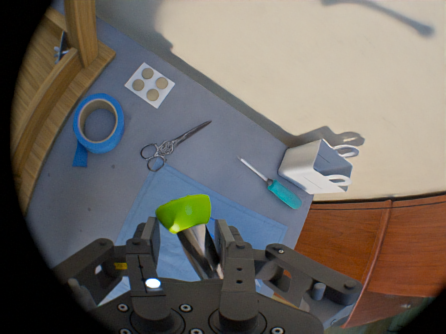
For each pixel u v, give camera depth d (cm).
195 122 46.8
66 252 25.8
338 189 48.2
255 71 43.5
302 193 56.9
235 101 55.5
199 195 13.4
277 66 40.1
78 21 21.3
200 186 44.3
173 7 35.1
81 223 29.8
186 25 38.5
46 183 27.2
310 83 40.4
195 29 38.8
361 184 66.8
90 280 5.8
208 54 44.1
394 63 28.0
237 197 47.9
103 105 35.5
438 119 31.2
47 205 26.2
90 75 34.7
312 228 87.7
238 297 5.8
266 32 34.1
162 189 40.3
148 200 38.3
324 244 76.8
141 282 5.8
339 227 76.3
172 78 46.1
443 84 25.1
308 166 45.4
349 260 62.7
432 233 43.1
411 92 30.5
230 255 9.8
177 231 12.6
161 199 39.7
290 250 10.6
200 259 11.8
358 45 28.8
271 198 52.0
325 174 58.0
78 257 6.2
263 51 38.1
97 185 33.7
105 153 35.9
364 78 33.6
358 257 60.6
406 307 66.5
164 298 5.1
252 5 30.2
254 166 51.6
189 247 12.1
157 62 44.9
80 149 31.0
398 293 39.6
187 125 45.8
